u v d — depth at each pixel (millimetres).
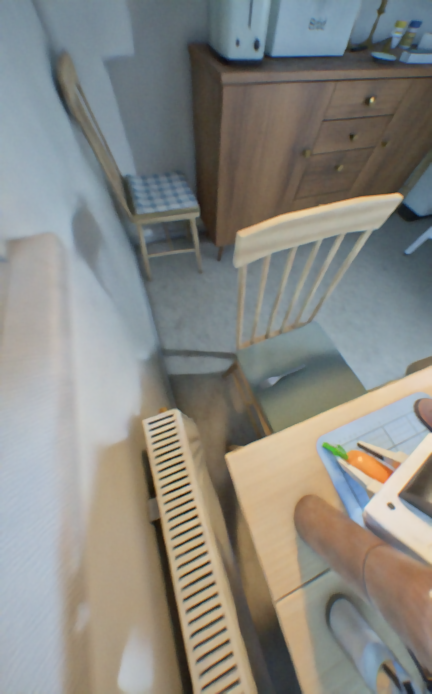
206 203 1212
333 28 766
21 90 337
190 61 871
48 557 98
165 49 823
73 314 276
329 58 827
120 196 881
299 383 632
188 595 267
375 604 134
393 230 1757
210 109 821
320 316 1305
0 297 163
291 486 268
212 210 1149
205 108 860
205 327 1223
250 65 719
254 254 383
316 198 1233
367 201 396
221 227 1175
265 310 1303
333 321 1293
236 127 801
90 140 700
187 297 1315
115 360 385
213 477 887
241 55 684
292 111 820
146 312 1117
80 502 121
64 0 673
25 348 144
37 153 322
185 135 1075
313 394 619
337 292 1404
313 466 280
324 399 614
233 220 1163
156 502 324
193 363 1116
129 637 190
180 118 1012
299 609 219
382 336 1262
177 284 1359
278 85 738
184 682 267
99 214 664
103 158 849
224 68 685
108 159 950
